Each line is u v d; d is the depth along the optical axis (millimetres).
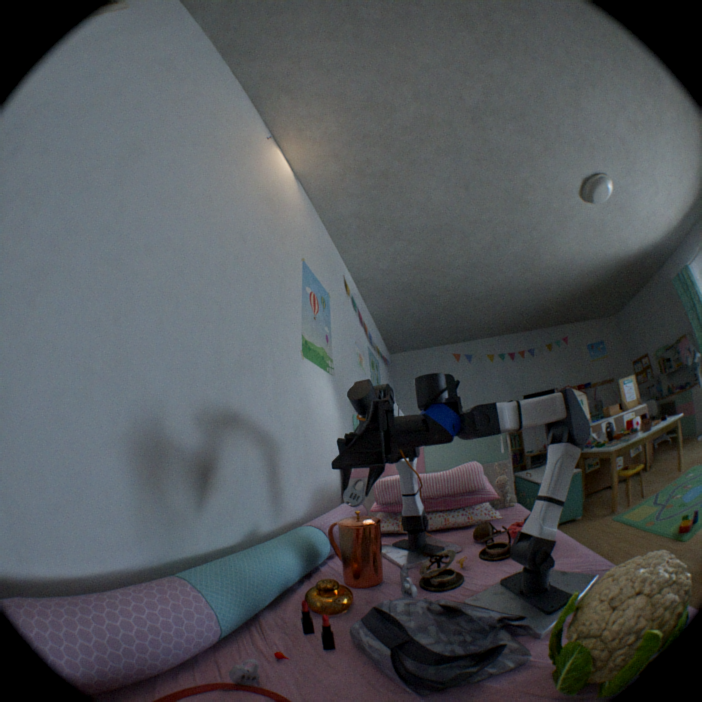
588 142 940
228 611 289
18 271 164
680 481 765
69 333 286
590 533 1079
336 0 388
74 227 274
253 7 354
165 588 246
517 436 3642
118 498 321
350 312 2410
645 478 1342
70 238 270
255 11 384
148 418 447
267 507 774
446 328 4059
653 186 933
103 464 314
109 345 377
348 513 1003
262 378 916
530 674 101
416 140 1299
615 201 1353
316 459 1216
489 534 677
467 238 2191
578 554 378
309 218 1690
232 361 769
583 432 384
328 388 1546
